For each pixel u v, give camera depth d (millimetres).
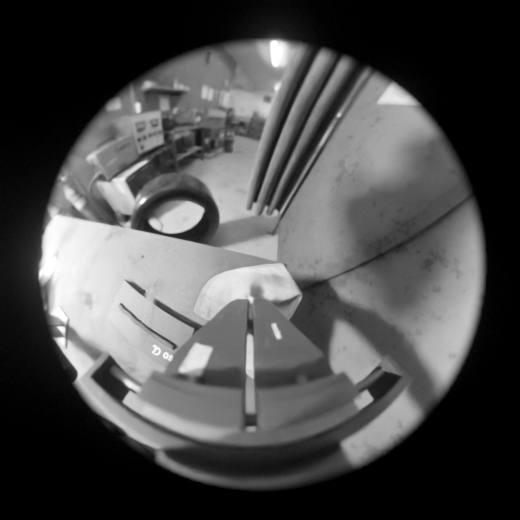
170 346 73
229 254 145
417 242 98
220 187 1432
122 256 89
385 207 171
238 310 75
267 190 728
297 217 716
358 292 236
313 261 471
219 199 1319
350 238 293
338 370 198
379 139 119
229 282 104
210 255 136
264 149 475
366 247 233
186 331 88
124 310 65
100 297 55
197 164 1596
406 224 114
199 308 102
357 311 223
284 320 68
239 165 1934
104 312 53
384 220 178
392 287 148
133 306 73
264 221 1376
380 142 121
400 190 119
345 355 204
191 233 992
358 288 239
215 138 1733
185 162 1550
